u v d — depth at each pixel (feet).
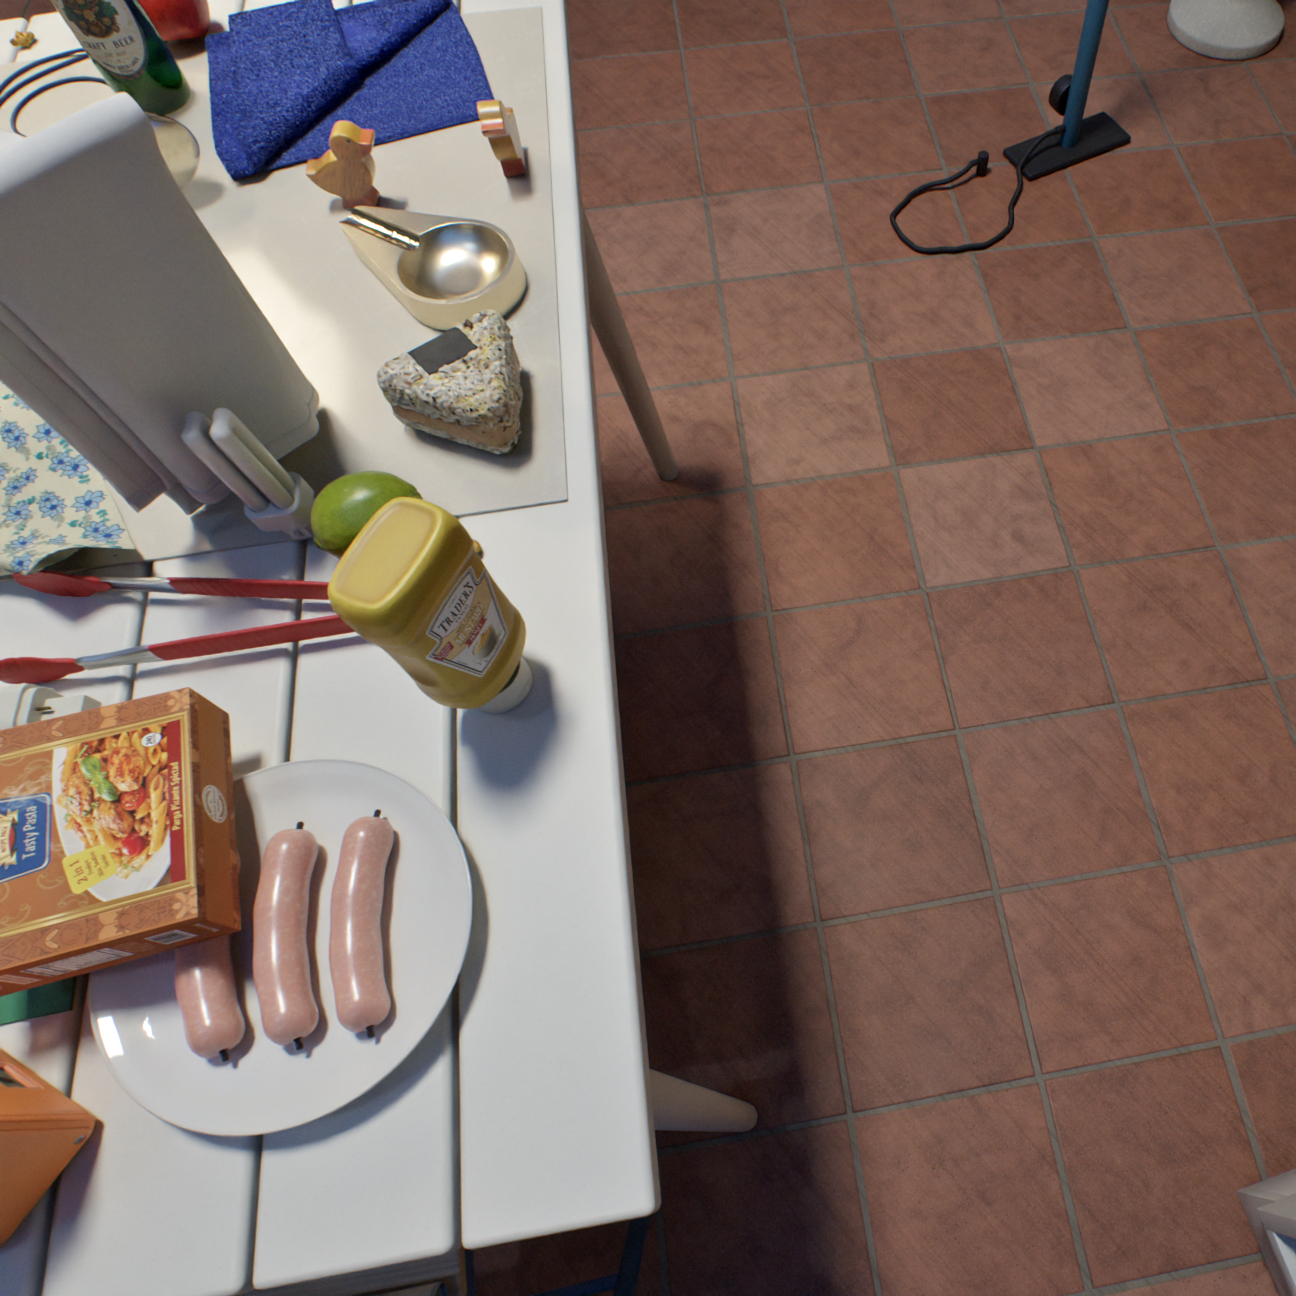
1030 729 4.359
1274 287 5.551
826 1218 3.521
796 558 4.723
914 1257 3.471
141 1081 1.448
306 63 2.448
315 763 1.662
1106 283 5.548
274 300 2.199
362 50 2.499
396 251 2.152
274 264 2.247
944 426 5.080
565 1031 1.543
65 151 1.298
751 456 4.980
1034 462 4.990
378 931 1.547
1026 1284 3.440
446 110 2.468
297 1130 1.475
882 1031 3.802
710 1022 3.807
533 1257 3.455
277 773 1.657
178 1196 1.434
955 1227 3.514
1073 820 4.180
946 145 6.048
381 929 1.587
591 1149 1.470
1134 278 5.566
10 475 1.972
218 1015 1.460
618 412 5.099
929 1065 3.750
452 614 1.469
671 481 4.911
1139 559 4.752
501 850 1.667
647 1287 3.422
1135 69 6.410
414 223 2.190
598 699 1.790
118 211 1.391
